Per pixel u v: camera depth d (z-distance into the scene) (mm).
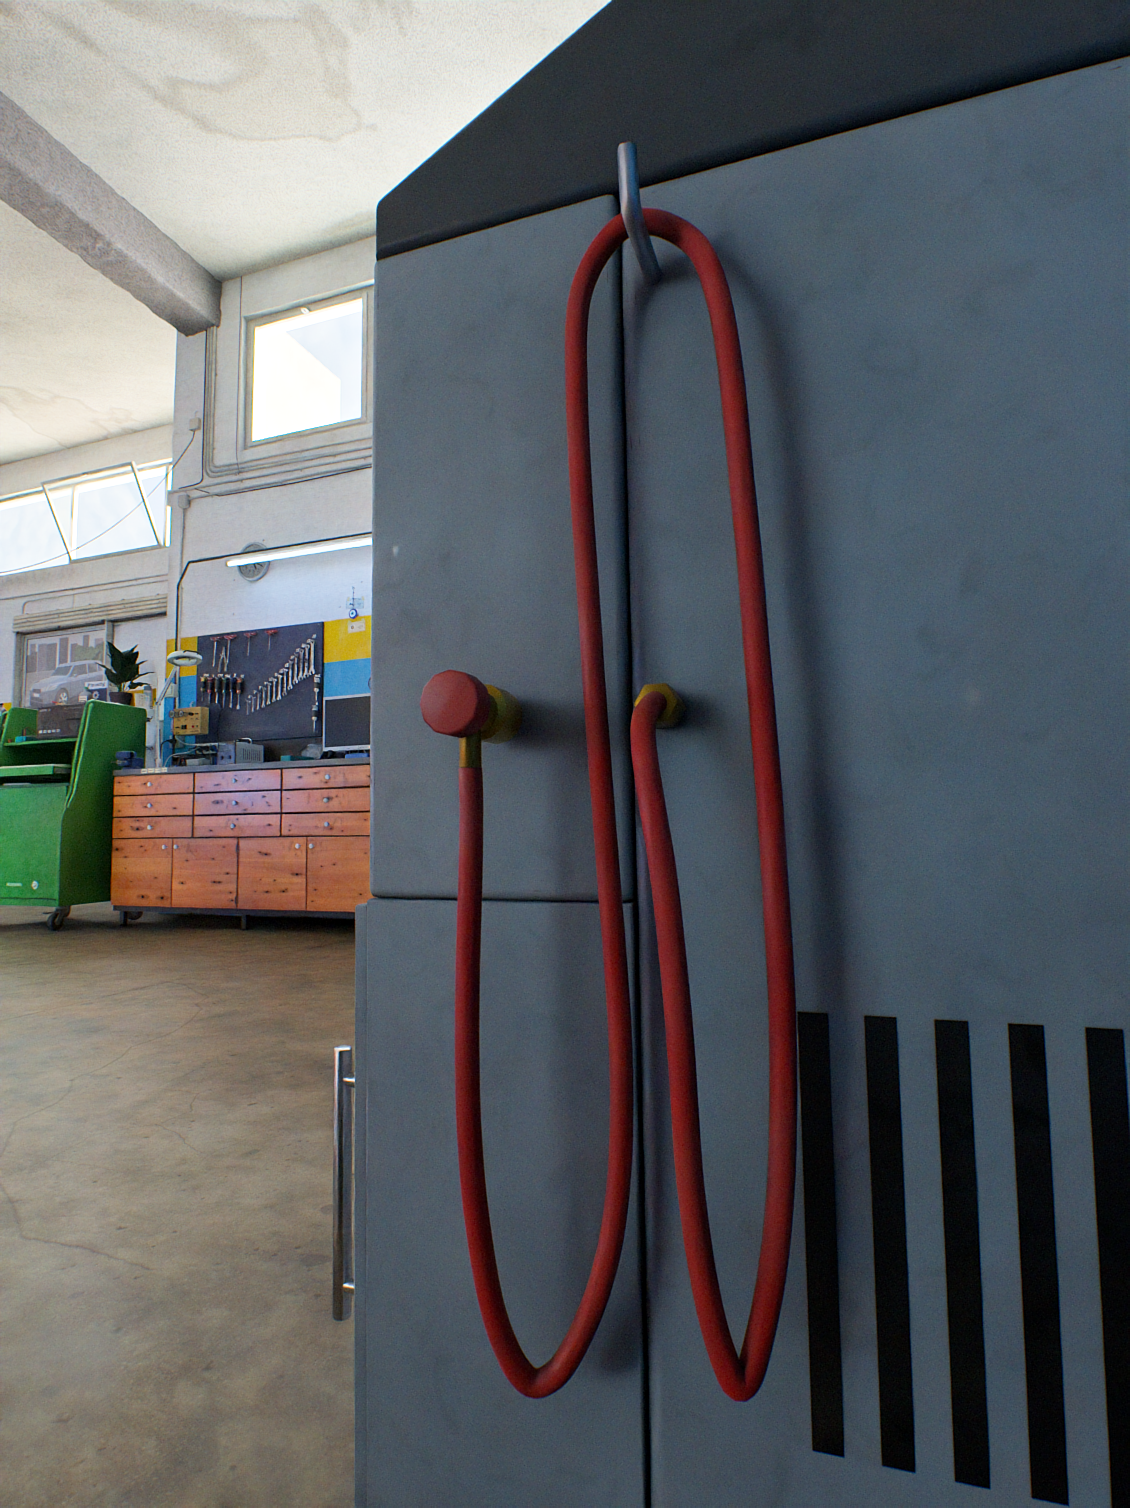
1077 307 364
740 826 397
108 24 3742
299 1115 1510
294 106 4210
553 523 444
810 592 394
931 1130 358
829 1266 367
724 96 429
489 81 4089
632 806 422
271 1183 1217
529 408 454
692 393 423
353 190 4785
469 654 455
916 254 390
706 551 413
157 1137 1406
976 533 371
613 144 449
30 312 5842
